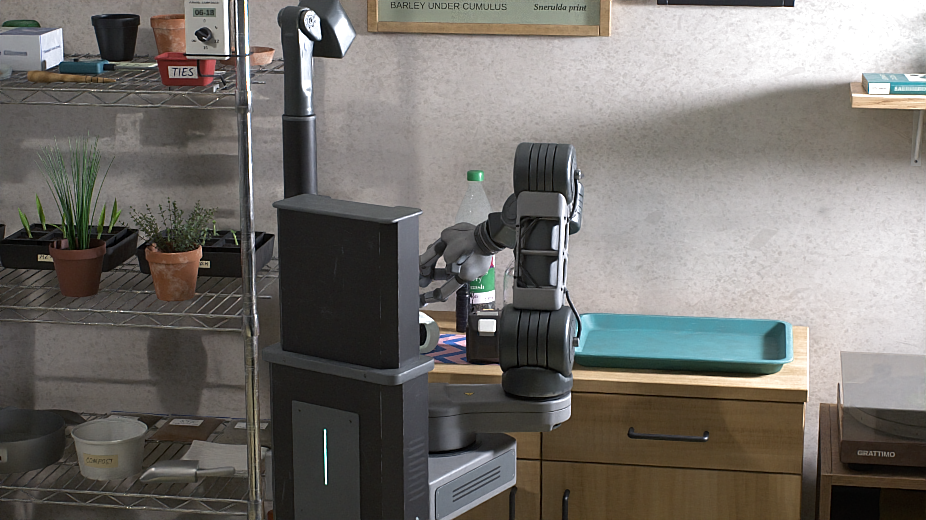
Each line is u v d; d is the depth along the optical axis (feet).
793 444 10.839
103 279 11.835
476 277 11.145
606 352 11.404
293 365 9.384
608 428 10.998
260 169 12.434
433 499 9.611
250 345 11.045
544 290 9.963
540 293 9.966
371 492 9.282
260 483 11.263
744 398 10.811
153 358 12.865
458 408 9.954
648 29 11.811
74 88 11.281
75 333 12.917
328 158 12.341
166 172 12.545
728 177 11.941
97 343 12.907
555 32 11.844
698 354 11.361
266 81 12.291
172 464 11.660
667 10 11.765
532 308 9.984
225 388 12.829
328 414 9.323
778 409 10.806
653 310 12.217
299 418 9.430
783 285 12.040
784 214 11.936
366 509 9.320
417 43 12.071
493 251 11.062
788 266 12.007
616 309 12.256
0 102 10.986
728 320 11.791
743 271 12.062
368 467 9.261
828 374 12.124
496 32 11.905
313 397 9.363
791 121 11.796
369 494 9.291
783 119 11.801
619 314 11.907
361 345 9.199
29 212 12.770
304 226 9.246
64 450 12.012
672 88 11.870
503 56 11.999
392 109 12.196
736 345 11.545
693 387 10.845
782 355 11.189
